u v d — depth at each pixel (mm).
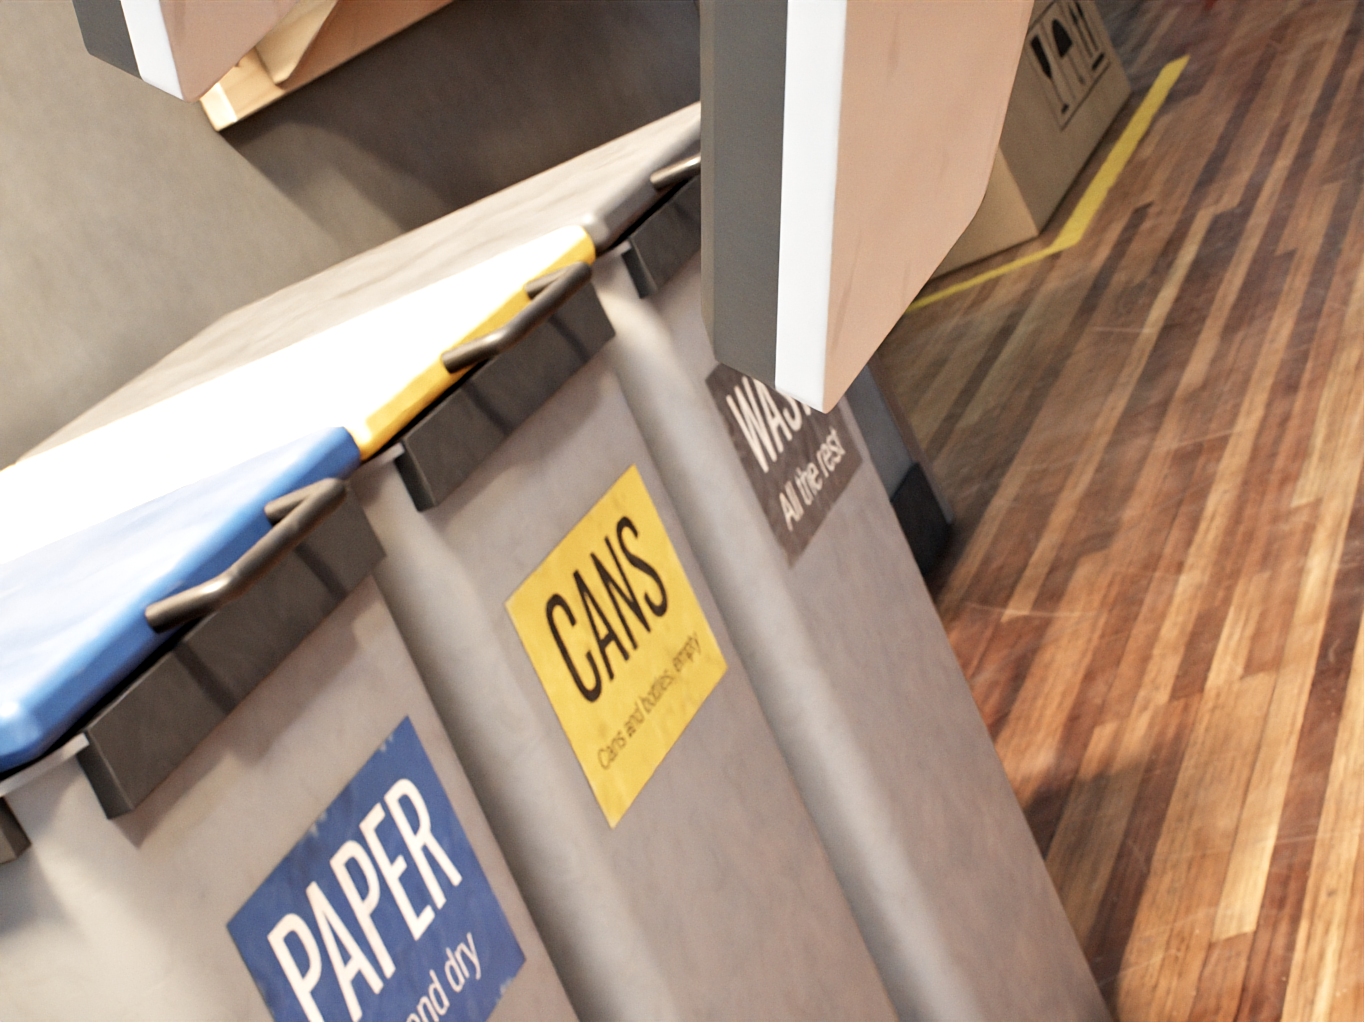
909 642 1652
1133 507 2752
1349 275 3183
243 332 1658
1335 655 2172
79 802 941
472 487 1243
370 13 2190
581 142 2501
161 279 1851
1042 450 3095
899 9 143
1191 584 2470
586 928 1242
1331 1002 1683
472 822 1157
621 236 1474
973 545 2881
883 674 1599
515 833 1229
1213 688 2223
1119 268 3751
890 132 152
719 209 154
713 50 144
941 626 1710
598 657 1297
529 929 1172
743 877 1360
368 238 2109
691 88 2770
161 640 993
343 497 1060
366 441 1169
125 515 1178
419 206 2196
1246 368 3024
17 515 1343
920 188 162
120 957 950
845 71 140
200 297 1884
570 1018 1179
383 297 1491
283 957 1008
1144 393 3119
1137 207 4062
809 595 1538
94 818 944
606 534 1339
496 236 1513
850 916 1452
